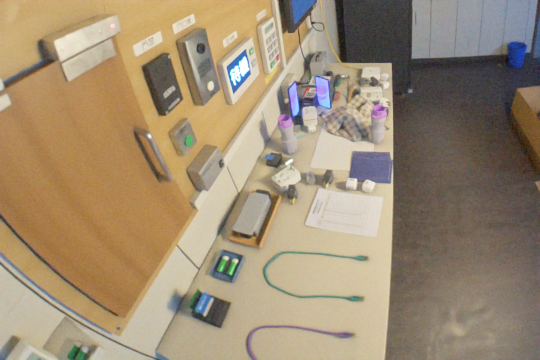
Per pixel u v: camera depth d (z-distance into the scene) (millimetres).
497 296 735
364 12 2447
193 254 477
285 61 1172
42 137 204
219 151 600
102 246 229
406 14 2399
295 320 367
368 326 351
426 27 3115
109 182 293
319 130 1093
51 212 174
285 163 880
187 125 528
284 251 560
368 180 787
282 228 640
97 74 320
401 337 638
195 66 567
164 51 507
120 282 222
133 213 318
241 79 781
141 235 315
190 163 534
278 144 1012
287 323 357
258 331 327
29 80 204
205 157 558
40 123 207
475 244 1070
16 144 162
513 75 2715
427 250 1099
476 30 3040
